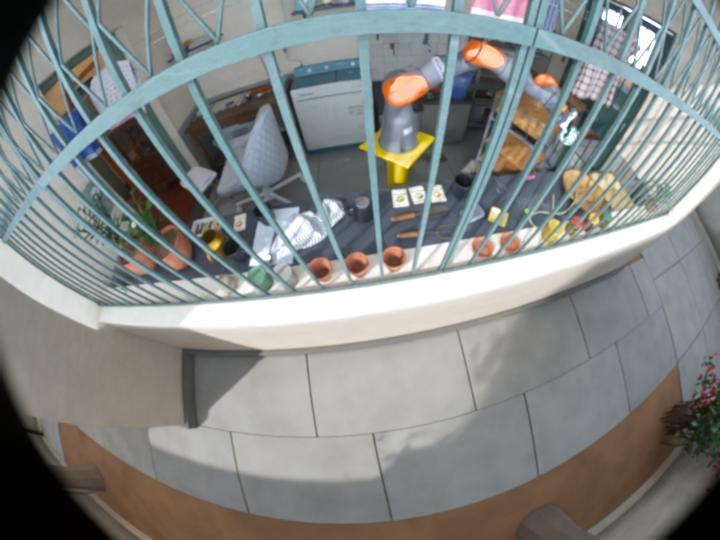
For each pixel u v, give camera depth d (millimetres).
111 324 787
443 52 2201
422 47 2134
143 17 807
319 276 931
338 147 2648
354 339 1491
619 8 804
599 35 688
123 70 476
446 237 1018
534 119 1466
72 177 595
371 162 407
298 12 1460
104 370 639
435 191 1154
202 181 1962
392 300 889
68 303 510
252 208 2261
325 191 2347
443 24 214
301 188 2377
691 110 276
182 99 1750
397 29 217
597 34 677
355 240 1023
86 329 605
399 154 1321
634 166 1381
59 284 466
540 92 867
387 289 912
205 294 883
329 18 193
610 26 608
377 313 918
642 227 1046
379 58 2196
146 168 2061
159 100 1397
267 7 1449
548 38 221
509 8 541
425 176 2436
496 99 1666
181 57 174
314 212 1102
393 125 1198
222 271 944
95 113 2071
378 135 1417
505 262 960
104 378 613
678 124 810
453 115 2387
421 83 976
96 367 584
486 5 542
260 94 1996
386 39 2013
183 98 1764
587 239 997
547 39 223
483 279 924
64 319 450
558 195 1158
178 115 1726
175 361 1362
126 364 849
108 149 215
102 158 1906
